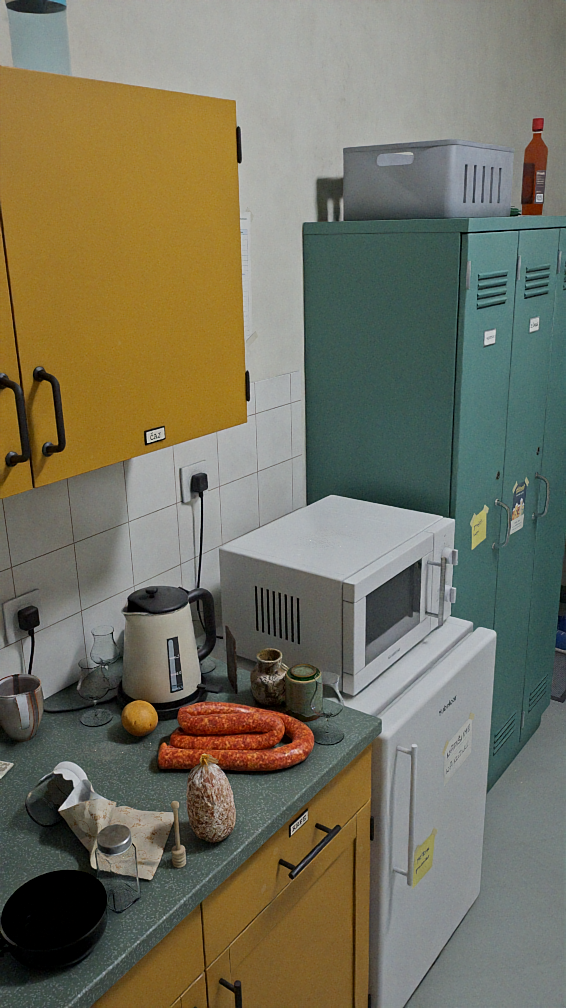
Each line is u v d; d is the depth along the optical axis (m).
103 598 1.783
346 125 2.213
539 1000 2.044
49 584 1.657
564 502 2.806
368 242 2.035
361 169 2.045
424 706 1.770
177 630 1.600
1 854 1.283
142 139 1.274
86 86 1.177
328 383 2.215
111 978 1.086
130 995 1.158
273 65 1.940
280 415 2.181
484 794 2.192
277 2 1.914
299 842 1.470
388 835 1.735
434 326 1.992
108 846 1.136
